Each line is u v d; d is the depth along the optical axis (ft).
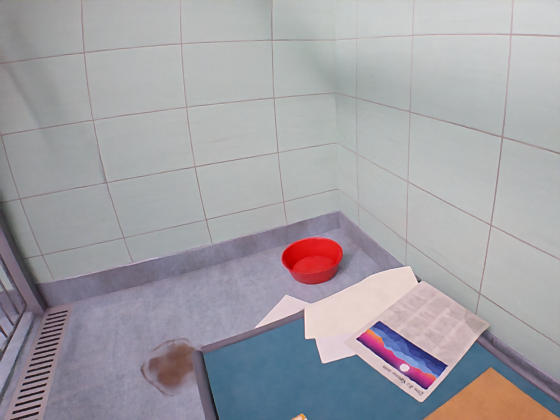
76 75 2.011
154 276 2.836
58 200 2.060
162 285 2.806
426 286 2.585
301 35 3.426
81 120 2.123
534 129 1.835
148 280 2.792
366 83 3.261
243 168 3.360
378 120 3.182
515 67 1.867
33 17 1.614
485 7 1.956
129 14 2.214
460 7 2.120
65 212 2.120
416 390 1.637
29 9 1.571
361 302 2.363
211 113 2.994
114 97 2.304
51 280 2.043
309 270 3.429
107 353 1.814
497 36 1.928
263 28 3.128
